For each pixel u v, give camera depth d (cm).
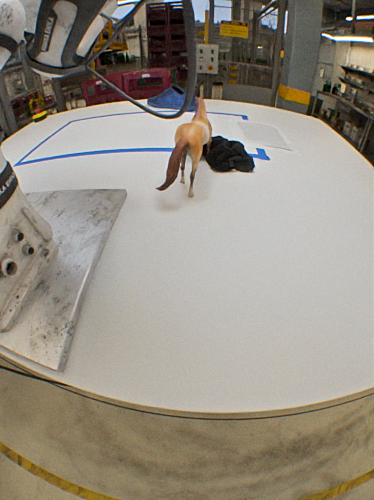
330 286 26.0
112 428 71.1
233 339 22.3
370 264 28.1
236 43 330.1
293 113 93.2
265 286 26.6
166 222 34.3
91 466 55.2
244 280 27.3
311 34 64.1
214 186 40.9
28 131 86.8
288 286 26.4
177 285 27.0
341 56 264.9
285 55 88.2
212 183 41.5
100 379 19.0
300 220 34.8
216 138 44.2
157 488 50.5
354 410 65.3
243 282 27.1
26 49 14.1
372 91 203.1
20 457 47.4
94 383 18.7
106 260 29.5
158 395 18.3
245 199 38.3
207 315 24.3
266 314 24.1
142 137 58.9
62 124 82.2
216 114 76.7
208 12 129.9
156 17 218.5
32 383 80.0
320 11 48.2
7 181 19.7
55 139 67.1
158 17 218.2
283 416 72.9
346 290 25.3
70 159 52.3
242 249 30.7
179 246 31.1
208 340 22.3
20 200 22.7
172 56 284.4
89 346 21.5
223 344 22.0
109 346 21.6
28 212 23.3
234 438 68.4
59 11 7.8
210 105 88.4
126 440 67.6
